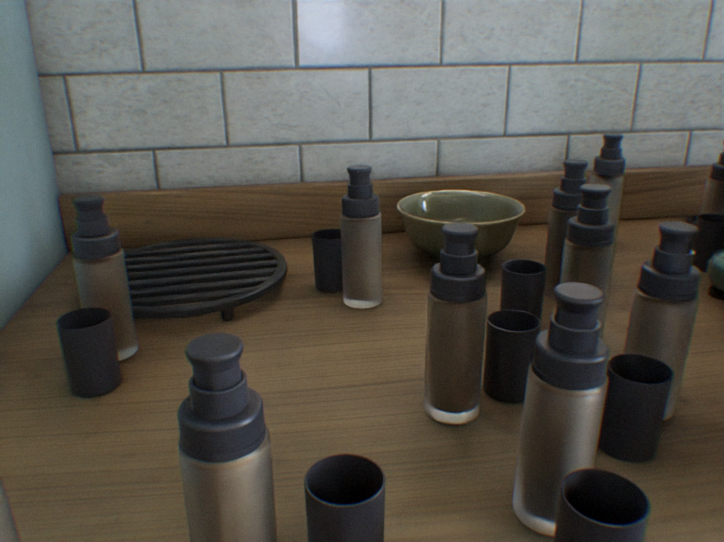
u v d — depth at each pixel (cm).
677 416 36.5
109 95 62.3
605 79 69.0
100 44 60.5
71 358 38.2
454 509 29.7
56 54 60.2
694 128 72.7
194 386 21.2
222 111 64.4
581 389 25.1
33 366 43.0
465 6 64.1
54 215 62.6
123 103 62.7
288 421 36.6
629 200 72.8
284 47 63.0
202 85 63.2
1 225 50.3
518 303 45.7
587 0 65.6
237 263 56.6
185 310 47.4
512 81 67.6
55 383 40.8
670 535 27.9
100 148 64.0
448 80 66.6
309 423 36.4
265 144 66.3
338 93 65.4
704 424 35.7
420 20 64.0
